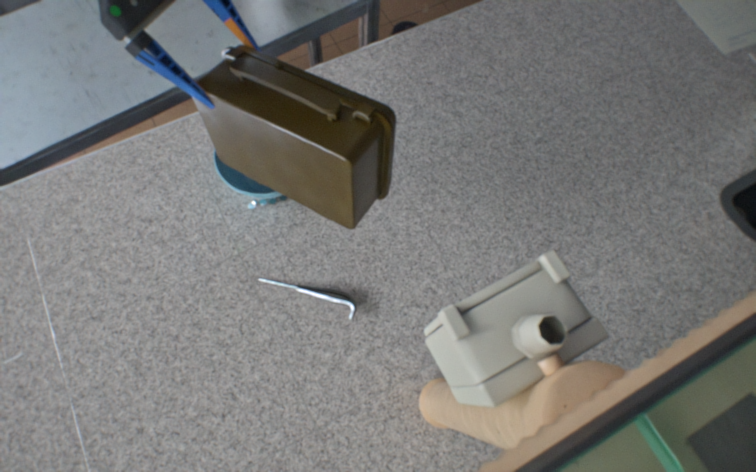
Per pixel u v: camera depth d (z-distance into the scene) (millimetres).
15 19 943
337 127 437
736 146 791
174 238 698
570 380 213
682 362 193
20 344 632
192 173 742
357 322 656
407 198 735
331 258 692
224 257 688
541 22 891
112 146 758
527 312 242
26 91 875
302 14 970
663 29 893
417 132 784
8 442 585
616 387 200
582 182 755
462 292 677
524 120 800
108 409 603
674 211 739
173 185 733
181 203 721
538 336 213
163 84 890
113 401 607
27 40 922
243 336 644
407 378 628
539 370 232
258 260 688
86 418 598
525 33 879
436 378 629
